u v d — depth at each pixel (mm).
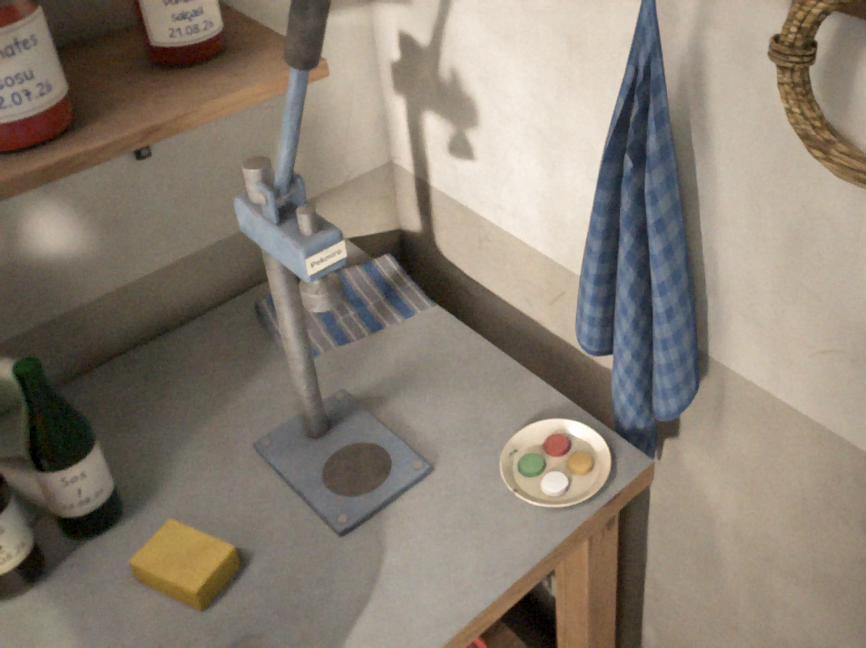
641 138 985
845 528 1131
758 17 916
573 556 1223
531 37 1165
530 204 1313
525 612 1870
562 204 1261
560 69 1152
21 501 1075
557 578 1283
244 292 1424
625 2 1031
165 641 969
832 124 907
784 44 821
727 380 1171
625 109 985
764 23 914
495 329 1524
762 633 1346
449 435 1195
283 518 1092
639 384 1176
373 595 1014
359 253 1496
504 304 1472
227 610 998
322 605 1004
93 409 1224
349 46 1390
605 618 1317
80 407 1227
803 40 813
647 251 1073
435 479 1139
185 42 1034
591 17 1077
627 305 1098
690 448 1284
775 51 828
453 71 1311
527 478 1137
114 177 1206
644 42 938
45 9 1070
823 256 982
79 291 1231
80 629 979
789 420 1122
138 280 1287
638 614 1581
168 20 1016
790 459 1149
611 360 1330
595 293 1138
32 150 908
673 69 1022
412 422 1212
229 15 1168
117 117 961
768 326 1081
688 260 1131
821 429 1090
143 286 1296
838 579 1179
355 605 1004
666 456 1332
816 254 987
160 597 1009
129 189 1227
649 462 1164
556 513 1102
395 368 1291
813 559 1197
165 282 1319
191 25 1029
